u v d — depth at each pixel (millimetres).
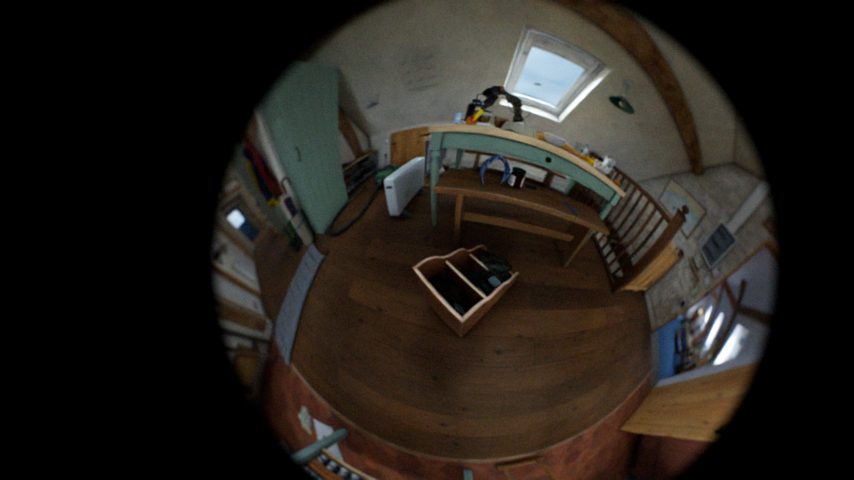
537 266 1037
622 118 385
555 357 669
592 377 574
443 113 1029
